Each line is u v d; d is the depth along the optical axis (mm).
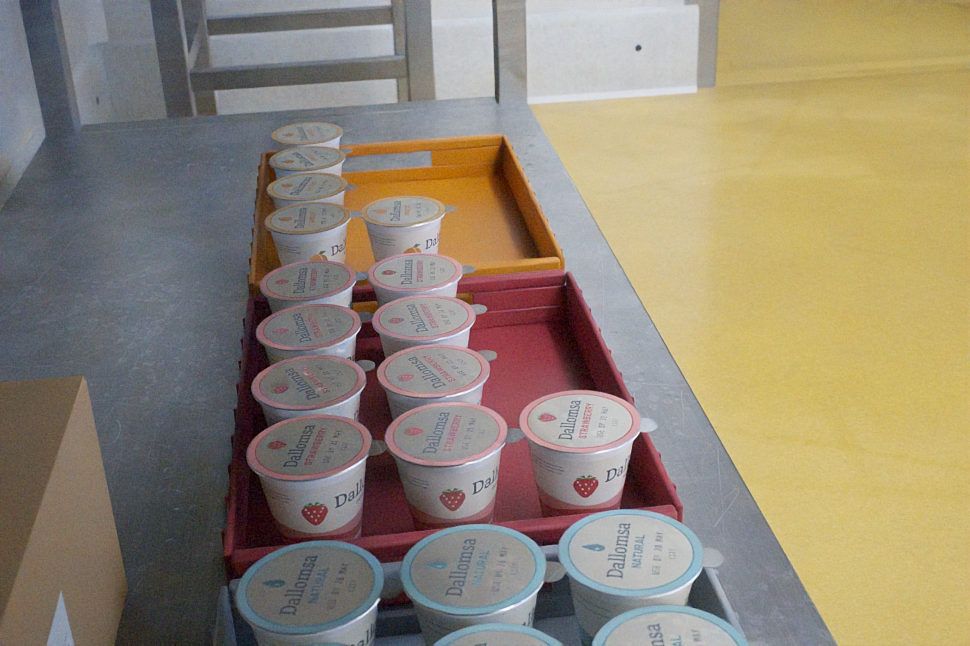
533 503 827
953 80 2552
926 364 1485
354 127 1598
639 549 648
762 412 1399
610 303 1108
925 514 1216
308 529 743
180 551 800
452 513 750
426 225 1075
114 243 1273
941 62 2678
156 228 1306
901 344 1533
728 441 1347
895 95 2472
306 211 1100
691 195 2014
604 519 673
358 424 769
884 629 1069
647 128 2335
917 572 1137
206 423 944
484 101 1683
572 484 752
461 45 2446
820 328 1579
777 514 1224
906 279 1701
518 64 1653
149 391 991
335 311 915
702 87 2564
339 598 620
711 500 832
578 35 2467
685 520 812
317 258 1073
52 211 1362
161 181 1437
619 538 657
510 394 958
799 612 727
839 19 3059
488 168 1400
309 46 2408
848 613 1089
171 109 1844
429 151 1502
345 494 738
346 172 1384
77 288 1175
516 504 826
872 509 1226
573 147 2250
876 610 1092
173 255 1239
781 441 1343
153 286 1174
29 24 1550
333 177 1179
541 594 719
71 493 645
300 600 620
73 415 667
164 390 992
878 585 1122
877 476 1278
